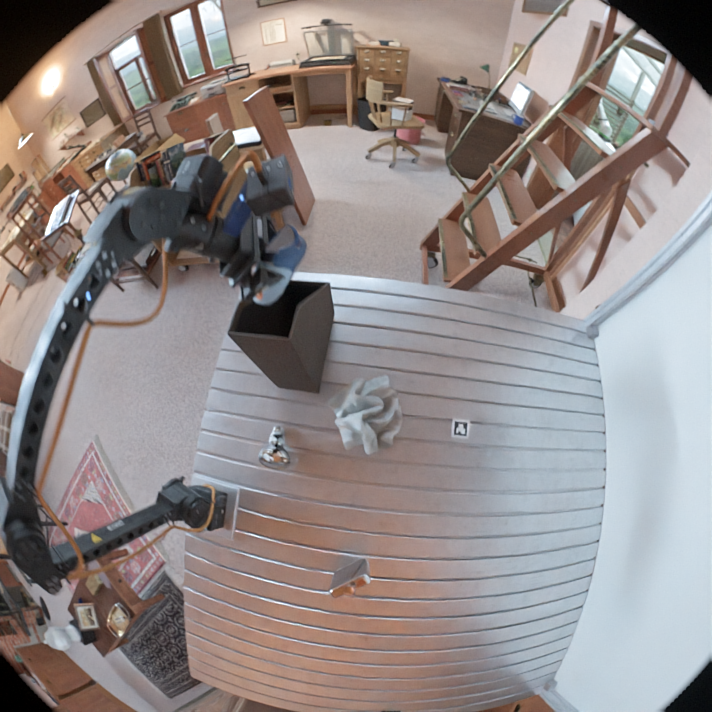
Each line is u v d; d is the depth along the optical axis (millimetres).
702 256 245
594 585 492
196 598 536
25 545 92
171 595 1076
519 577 555
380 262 1757
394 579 580
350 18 1220
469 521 618
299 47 1650
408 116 1728
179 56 1336
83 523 1161
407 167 2172
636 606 283
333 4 983
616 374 653
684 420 348
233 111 2160
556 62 716
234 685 429
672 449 376
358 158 2228
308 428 711
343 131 2486
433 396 735
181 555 1178
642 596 283
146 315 1673
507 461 664
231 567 588
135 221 177
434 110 2529
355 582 470
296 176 1613
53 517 144
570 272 1475
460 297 821
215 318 1640
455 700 408
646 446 479
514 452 671
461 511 627
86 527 1154
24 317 1827
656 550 319
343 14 1154
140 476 1316
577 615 478
